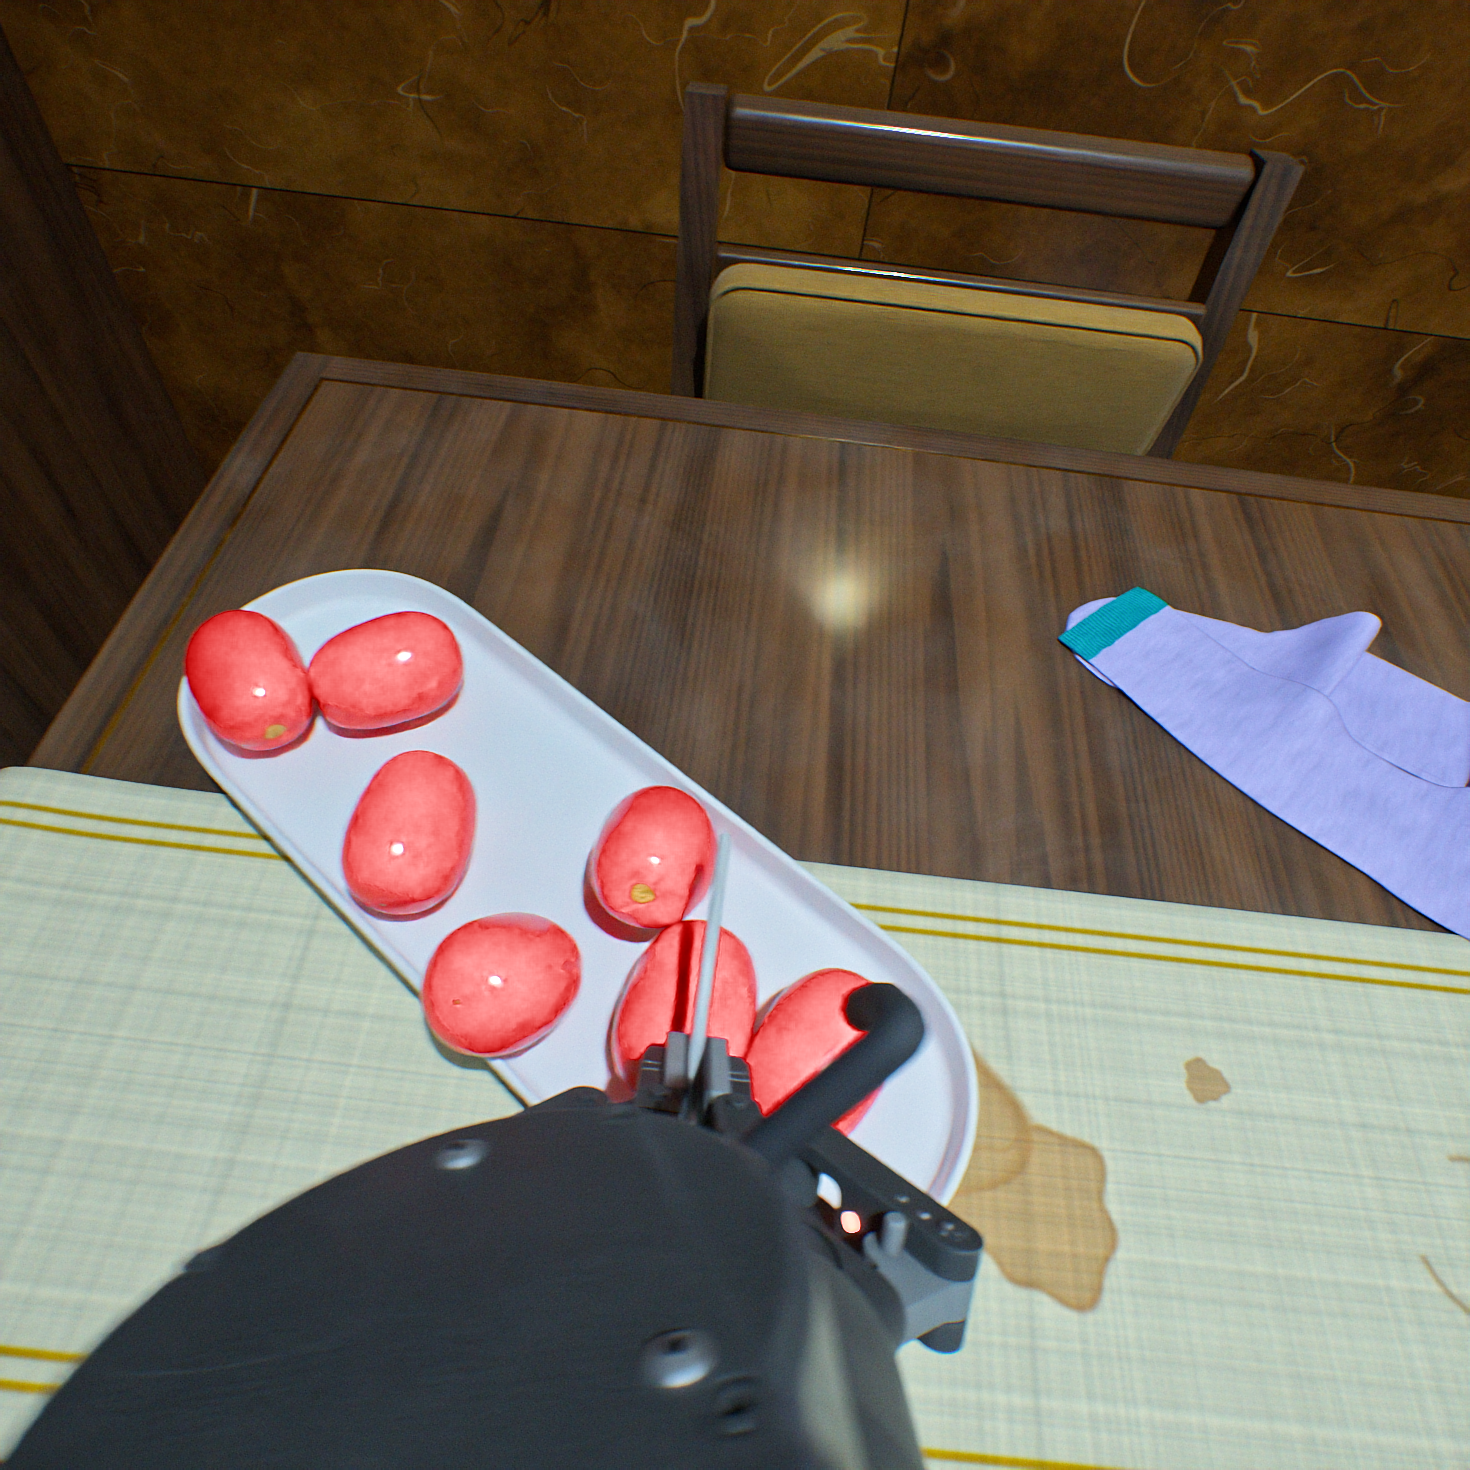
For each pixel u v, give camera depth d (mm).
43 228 1017
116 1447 62
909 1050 109
